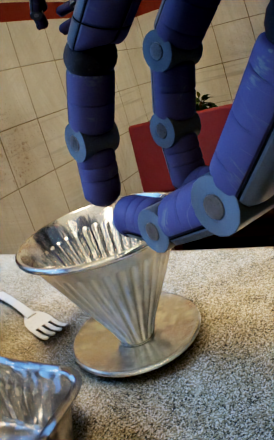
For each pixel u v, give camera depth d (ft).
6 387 0.751
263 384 0.697
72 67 0.506
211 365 0.798
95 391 0.824
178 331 0.901
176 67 0.572
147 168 3.009
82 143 0.573
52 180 3.557
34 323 1.157
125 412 0.739
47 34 3.574
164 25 0.532
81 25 0.446
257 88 0.294
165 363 0.802
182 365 0.826
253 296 0.984
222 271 1.153
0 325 1.231
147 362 0.823
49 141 3.550
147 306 0.840
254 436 0.589
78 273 0.708
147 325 0.896
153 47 0.570
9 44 3.160
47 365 0.715
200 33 0.530
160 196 0.943
